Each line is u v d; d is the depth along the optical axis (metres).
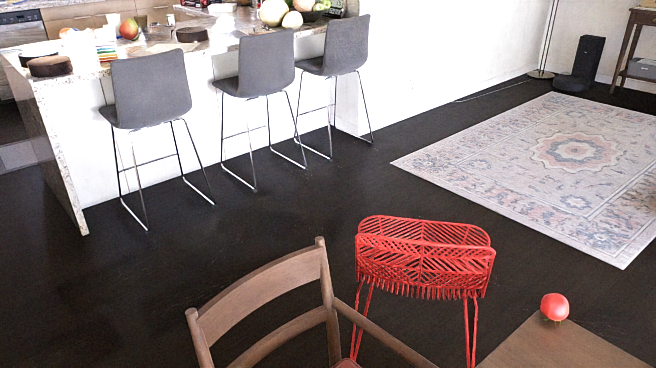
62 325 2.123
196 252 2.569
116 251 2.593
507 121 4.073
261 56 2.775
